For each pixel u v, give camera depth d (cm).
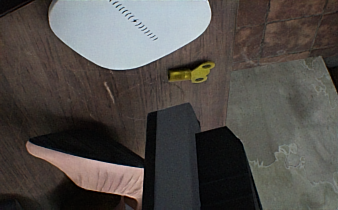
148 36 36.6
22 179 53.8
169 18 35.4
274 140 174.8
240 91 185.7
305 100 182.7
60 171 53.9
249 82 187.7
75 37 35.2
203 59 41.4
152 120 7.8
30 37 35.2
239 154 7.2
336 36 183.9
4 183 53.8
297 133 176.0
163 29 36.3
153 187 6.6
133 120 47.6
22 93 40.7
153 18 35.1
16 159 49.8
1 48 35.6
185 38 37.6
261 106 182.1
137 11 34.2
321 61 191.4
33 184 55.4
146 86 43.2
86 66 39.2
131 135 50.1
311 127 177.0
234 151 7.3
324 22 175.3
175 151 7.0
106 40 36.1
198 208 6.4
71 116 45.0
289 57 189.9
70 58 38.0
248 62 187.6
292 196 164.1
